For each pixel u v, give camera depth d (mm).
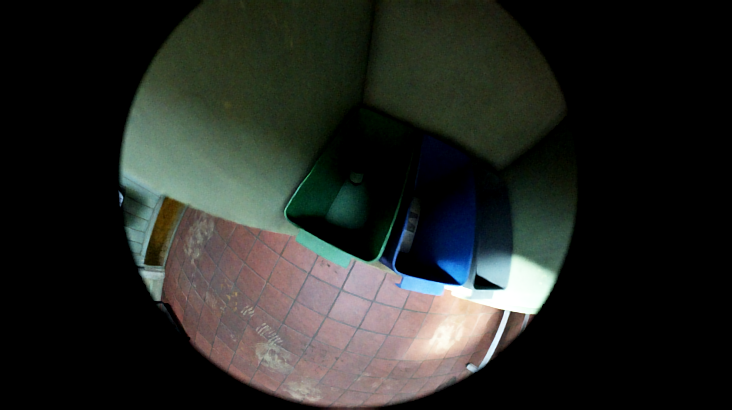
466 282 190
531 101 125
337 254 234
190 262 371
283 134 176
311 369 212
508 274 161
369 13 175
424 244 425
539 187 156
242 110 99
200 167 76
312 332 341
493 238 287
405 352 275
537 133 159
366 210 578
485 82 200
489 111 252
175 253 354
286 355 244
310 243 240
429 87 316
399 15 175
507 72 134
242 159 124
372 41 269
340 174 527
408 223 543
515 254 175
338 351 292
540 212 135
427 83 309
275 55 95
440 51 212
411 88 349
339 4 104
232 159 111
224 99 75
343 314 399
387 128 430
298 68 136
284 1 53
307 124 222
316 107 222
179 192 58
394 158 528
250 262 469
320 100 223
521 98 147
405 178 296
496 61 136
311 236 247
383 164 592
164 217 331
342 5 110
